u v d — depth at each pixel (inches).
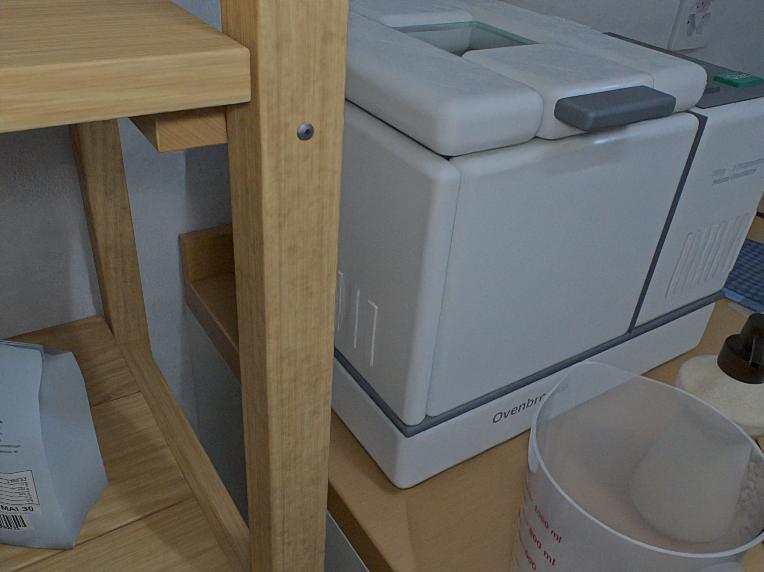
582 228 17.17
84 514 18.82
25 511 17.23
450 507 19.27
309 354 11.93
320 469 13.83
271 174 9.62
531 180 15.08
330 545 21.16
